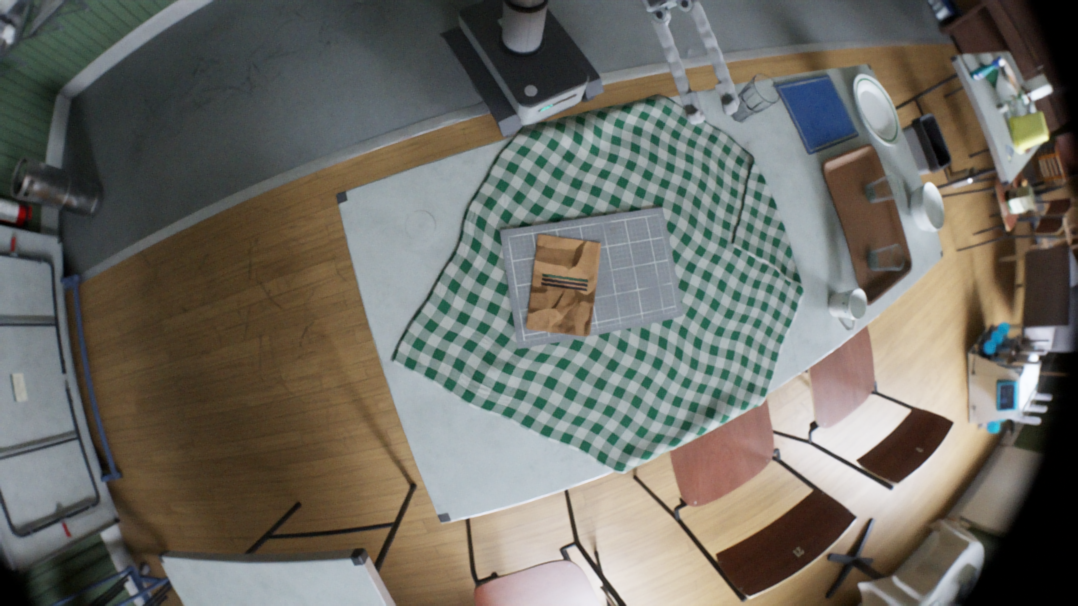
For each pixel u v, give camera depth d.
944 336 1.397
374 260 0.745
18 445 0.778
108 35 1.485
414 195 0.766
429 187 0.769
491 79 1.449
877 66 1.704
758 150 0.787
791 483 1.308
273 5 1.720
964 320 1.408
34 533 0.627
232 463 1.336
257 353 1.424
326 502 1.321
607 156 0.778
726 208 0.762
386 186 0.770
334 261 1.488
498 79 1.405
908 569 1.050
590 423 0.693
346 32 1.670
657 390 0.702
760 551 0.658
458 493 0.670
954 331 1.399
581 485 1.342
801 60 1.675
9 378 0.861
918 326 1.416
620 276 0.736
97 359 1.393
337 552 0.666
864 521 1.229
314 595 0.614
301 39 1.670
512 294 0.731
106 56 1.600
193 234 1.507
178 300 1.456
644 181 0.771
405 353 0.715
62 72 1.444
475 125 1.579
